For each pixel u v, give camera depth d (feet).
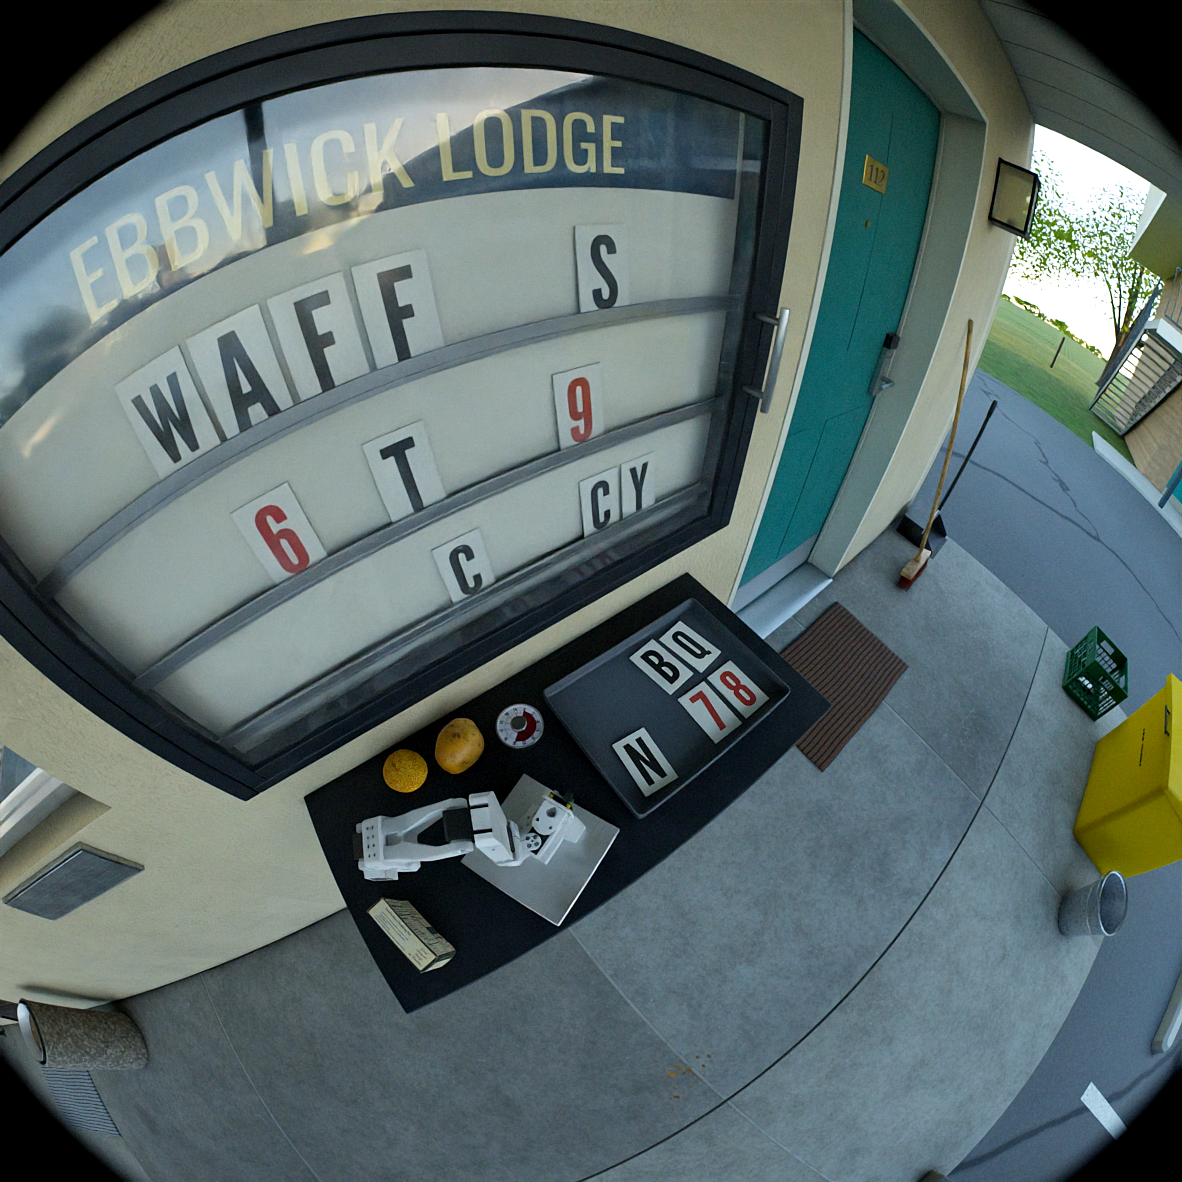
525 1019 2.936
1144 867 1.928
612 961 3.339
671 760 2.156
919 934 3.100
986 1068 1.625
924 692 5.013
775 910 3.560
